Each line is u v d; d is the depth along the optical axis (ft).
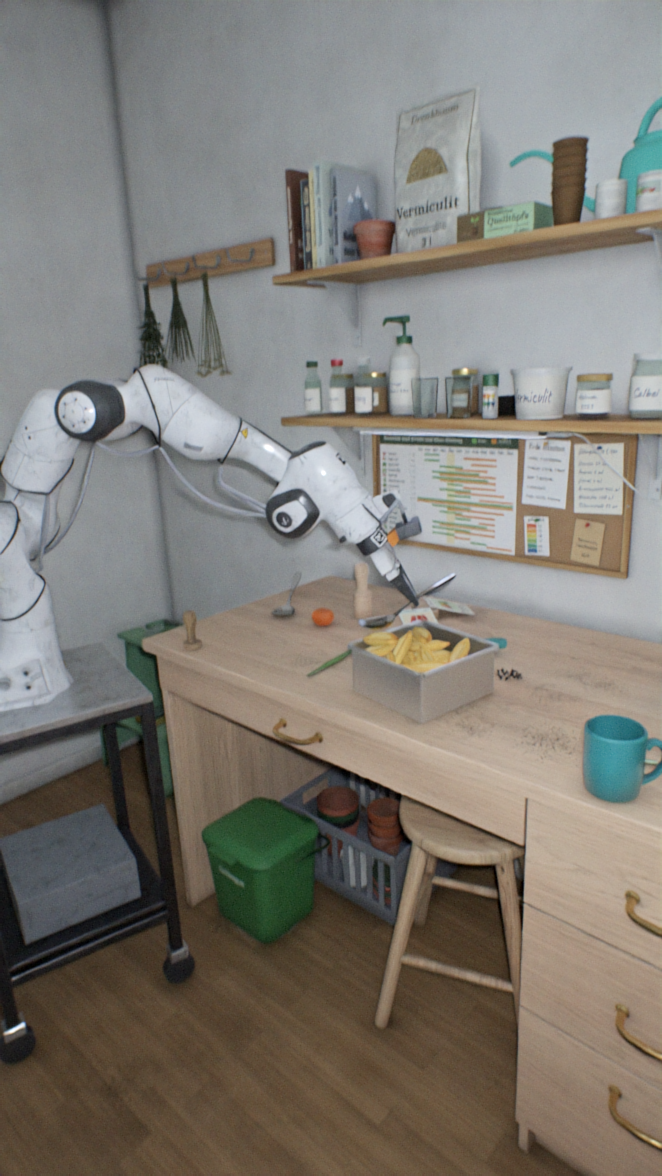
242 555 7.913
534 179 4.860
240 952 5.658
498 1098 4.446
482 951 5.565
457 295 5.443
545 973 3.637
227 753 6.182
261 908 5.600
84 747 8.502
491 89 4.911
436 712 4.045
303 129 6.030
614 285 4.679
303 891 5.886
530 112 4.775
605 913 3.314
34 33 6.857
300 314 6.532
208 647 5.256
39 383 7.422
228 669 4.846
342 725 4.176
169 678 5.407
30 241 7.132
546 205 4.394
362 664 4.319
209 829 5.871
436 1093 4.493
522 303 5.119
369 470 6.421
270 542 7.549
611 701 4.154
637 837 3.077
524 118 4.810
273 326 6.791
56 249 7.335
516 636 5.205
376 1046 4.823
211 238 7.069
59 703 4.682
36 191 7.100
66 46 7.093
